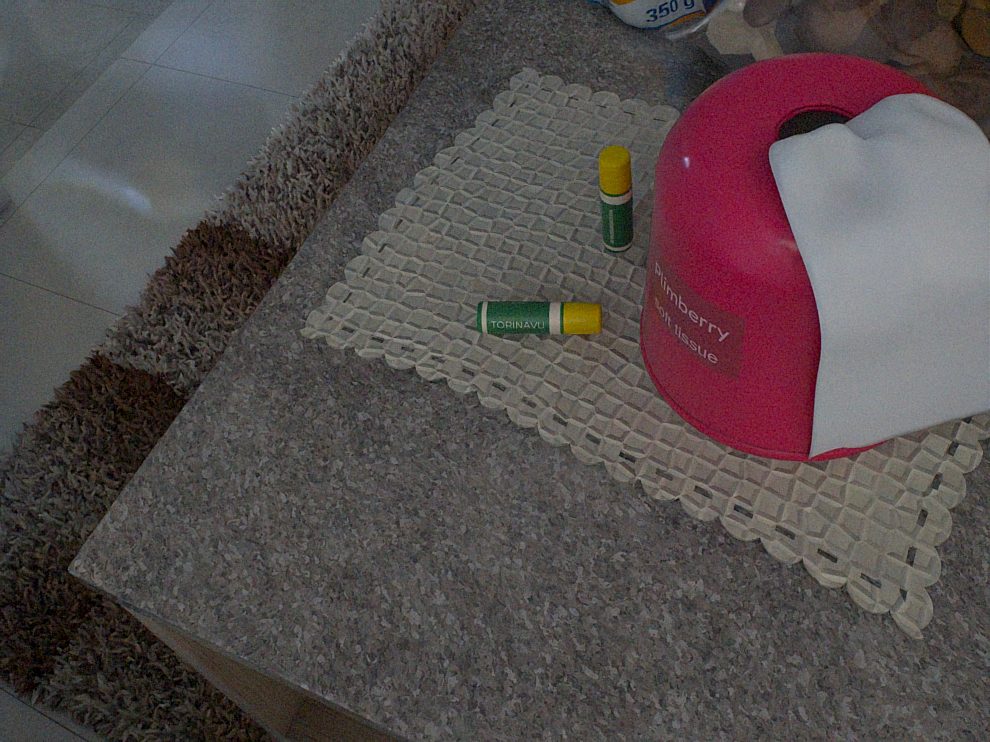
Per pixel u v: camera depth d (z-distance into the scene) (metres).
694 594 0.401
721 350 0.391
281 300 0.526
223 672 0.555
